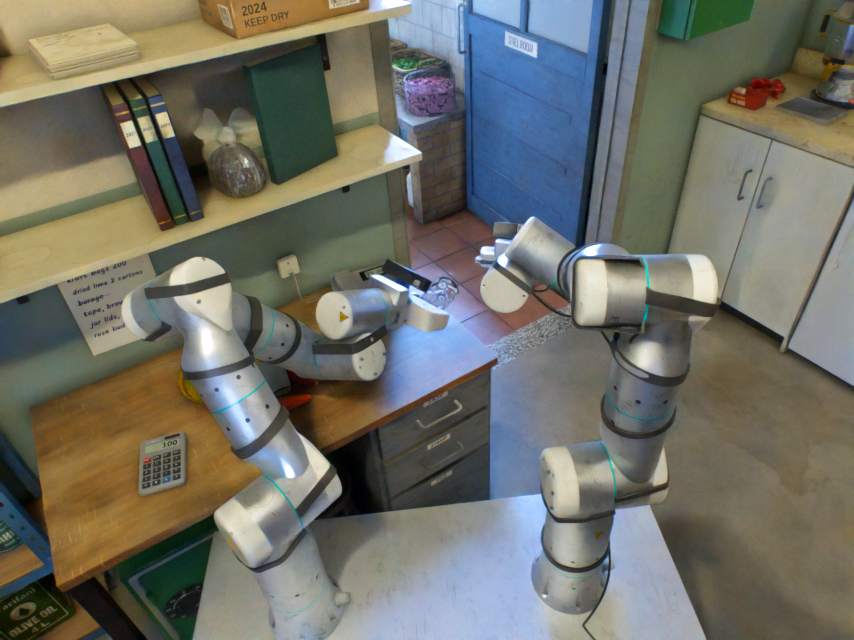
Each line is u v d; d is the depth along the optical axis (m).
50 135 1.259
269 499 1.008
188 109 1.380
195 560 1.538
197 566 1.554
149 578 1.480
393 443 1.556
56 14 1.160
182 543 1.486
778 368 2.511
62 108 1.245
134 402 1.533
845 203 2.103
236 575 1.351
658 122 2.340
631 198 2.504
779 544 1.929
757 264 2.490
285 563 1.051
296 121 1.374
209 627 1.266
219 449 1.401
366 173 1.443
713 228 2.604
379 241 1.889
